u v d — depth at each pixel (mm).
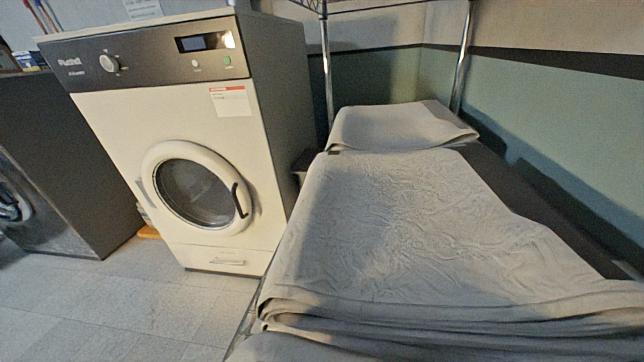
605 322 180
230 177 1008
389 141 548
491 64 586
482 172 338
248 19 778
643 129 252
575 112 338
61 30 1871
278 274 226
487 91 604
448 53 934
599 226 299
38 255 1899
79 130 1615
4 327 1374
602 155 297
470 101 710
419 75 1538
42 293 1563
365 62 1588
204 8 1595
